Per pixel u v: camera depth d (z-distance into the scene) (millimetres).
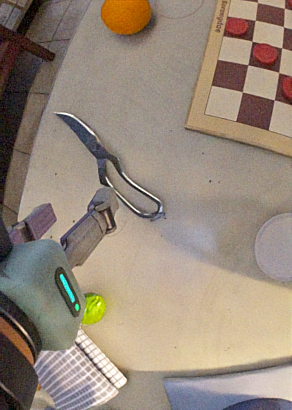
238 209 277
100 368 339
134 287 339
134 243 334
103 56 331
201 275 300
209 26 264
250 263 275
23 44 1048
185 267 308
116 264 348
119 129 329
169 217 311
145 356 342
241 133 258
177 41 284
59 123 371
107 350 370
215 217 288
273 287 265
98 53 334
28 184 409
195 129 280
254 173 266
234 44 246
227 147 276
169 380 319
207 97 269
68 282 76
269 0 214
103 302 335
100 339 373
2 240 70
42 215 157
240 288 281
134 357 350
